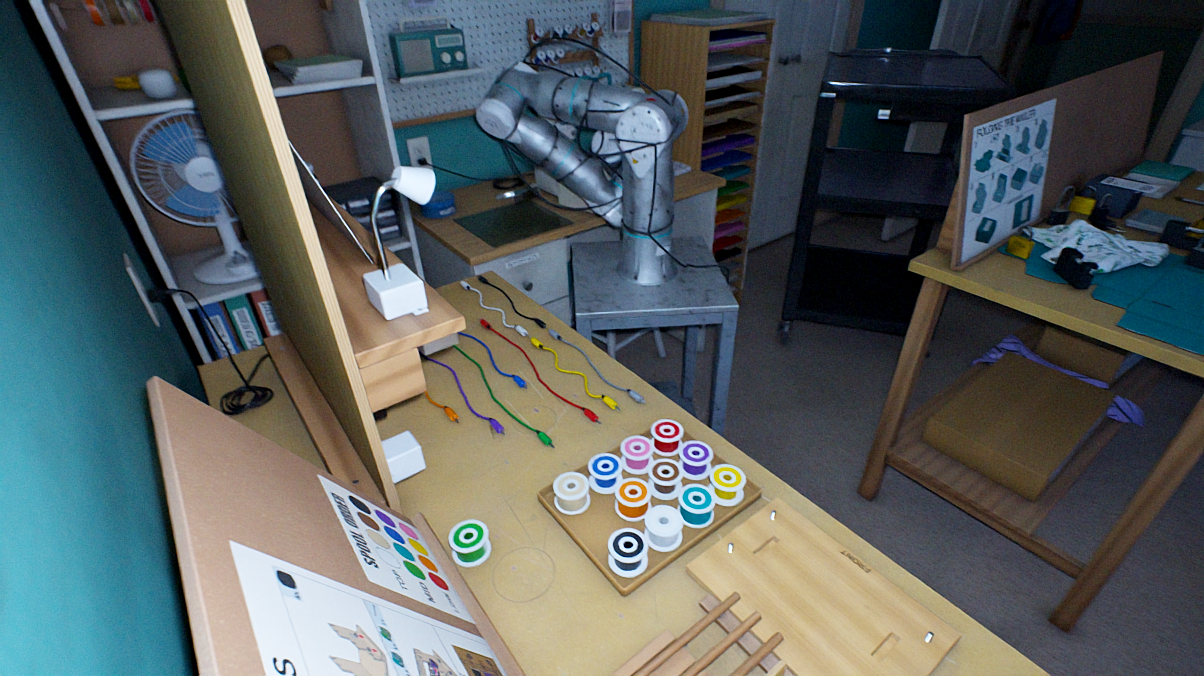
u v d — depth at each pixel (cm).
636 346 254.6
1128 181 160.5
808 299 246.3
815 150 204.9
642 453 83.7
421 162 192.8
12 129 58.2
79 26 132.8
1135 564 160.9
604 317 137.9
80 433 38.7
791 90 294.2
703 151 225.3
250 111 51.8
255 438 53.5
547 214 183.0
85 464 37.1
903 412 163.3
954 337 255.0
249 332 156.1
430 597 56.0
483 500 81.6
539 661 62.9
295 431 94.3
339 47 157.2
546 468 86.4
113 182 145.8
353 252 82.3
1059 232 148.5
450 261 174.1
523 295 130.1
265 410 98.9
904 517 175.7
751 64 219.2
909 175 230.9
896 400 160.8
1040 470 149.2
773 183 317.7
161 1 79.8
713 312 139.6
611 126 140.4
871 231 350.9
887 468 192.3
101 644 28.3
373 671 38.1
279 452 55.4
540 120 150.1
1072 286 127.3
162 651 36.2
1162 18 417.2
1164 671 137.3
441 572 64.3
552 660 62.9
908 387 156.8
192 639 43.6
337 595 42.3
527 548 74.8
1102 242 137.2
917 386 227.4
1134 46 433.9
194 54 70.7
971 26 295.4
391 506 72.6
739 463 86.4
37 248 48.1
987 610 150.8
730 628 64.6
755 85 232.8
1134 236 148.8
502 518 78.9
